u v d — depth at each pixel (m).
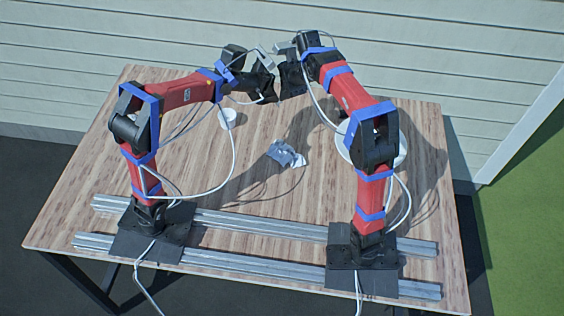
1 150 2.264
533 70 1.479
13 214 2.026
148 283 1.844
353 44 1.490
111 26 1.562
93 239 1.093
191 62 1.657
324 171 1.307
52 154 2.262
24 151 2.266
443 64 1.507
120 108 0.811
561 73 1.464
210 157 1.322
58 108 2.027
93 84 1.846
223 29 1.510
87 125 2.113
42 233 1.134
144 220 1.039
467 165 1.970
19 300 1.773
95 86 1.854
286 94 1.126
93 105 1.964
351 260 1.065
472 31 1.384
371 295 1.067
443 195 1.270
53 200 1.199
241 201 1.225
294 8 1.401
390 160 0.834
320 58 0.908
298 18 1.428
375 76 1.597
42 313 1.745
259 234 1.153
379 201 0.901
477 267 1.960
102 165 1.284
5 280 1.824
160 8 1.466
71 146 2.302
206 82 0.932
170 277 1.865
